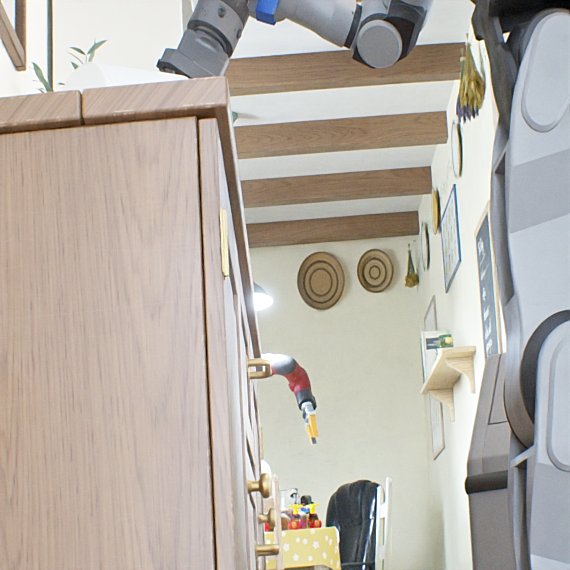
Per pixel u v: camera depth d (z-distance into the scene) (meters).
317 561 5.614
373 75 5.972
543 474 1.587
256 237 8.413
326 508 8.547
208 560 1.277
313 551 5.625
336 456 8.604
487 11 1.747
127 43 3.001
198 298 1.321
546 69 1.674
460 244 6.556
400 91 6.516
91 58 2.275
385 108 6.719
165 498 1.288
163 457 1.294
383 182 7.607
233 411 1.492
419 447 8.606
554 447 1.579
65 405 1.304
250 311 2.192
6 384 1.308
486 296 5.725
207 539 1.280
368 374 8.691
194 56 2.152
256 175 7.558
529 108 1.664
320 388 8.680
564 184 1.673
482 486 2.600
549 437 1.583
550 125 1.663
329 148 6.817
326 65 5.983
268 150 6.782
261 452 2.716
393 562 8.482
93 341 1.315
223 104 1.339
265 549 1.936
